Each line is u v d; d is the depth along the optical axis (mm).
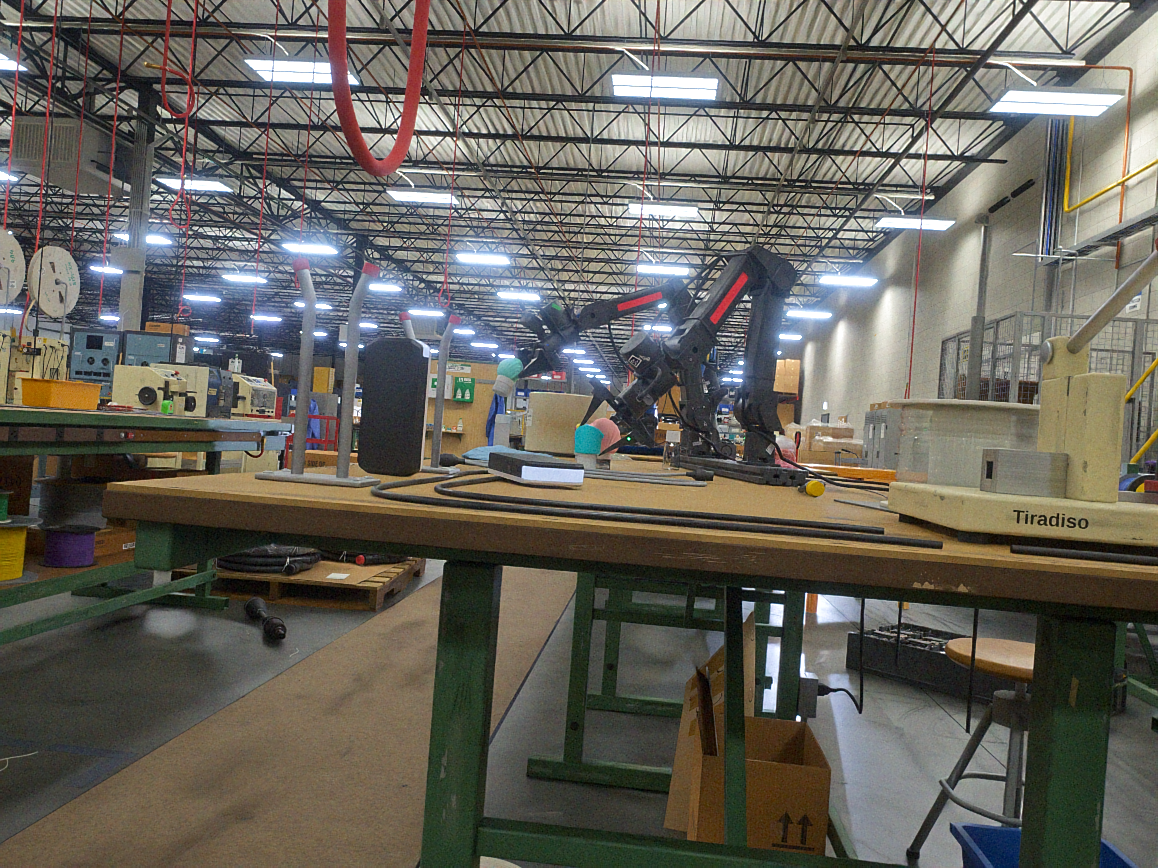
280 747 2449
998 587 601
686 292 2235
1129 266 9447
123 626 3652
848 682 3652
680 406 2301
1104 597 595
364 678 3164
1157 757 2977
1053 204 11187
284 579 4320
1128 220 9005
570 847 830
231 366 14676
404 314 1165
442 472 1134
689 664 3747
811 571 612
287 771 2289
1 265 6896
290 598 4385
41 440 2688
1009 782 1892
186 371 7474
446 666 832
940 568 604
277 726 2612
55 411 2830
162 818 1976
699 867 820
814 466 5075
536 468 992
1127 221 9023
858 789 2482
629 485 1209
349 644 3624
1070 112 9760
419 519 637
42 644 3297
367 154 946
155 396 6599
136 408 5954
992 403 1009
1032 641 4837
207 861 1804
